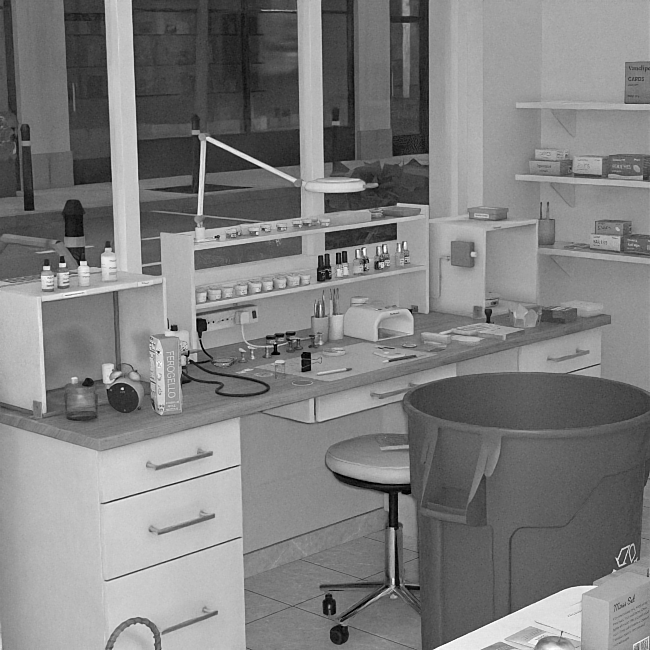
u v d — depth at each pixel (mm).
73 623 3592
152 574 3572
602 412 3826
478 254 4797
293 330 4649
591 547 3419
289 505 4752
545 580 3411
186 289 4179
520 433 3317
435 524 3505
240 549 3777
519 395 3917
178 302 4211
